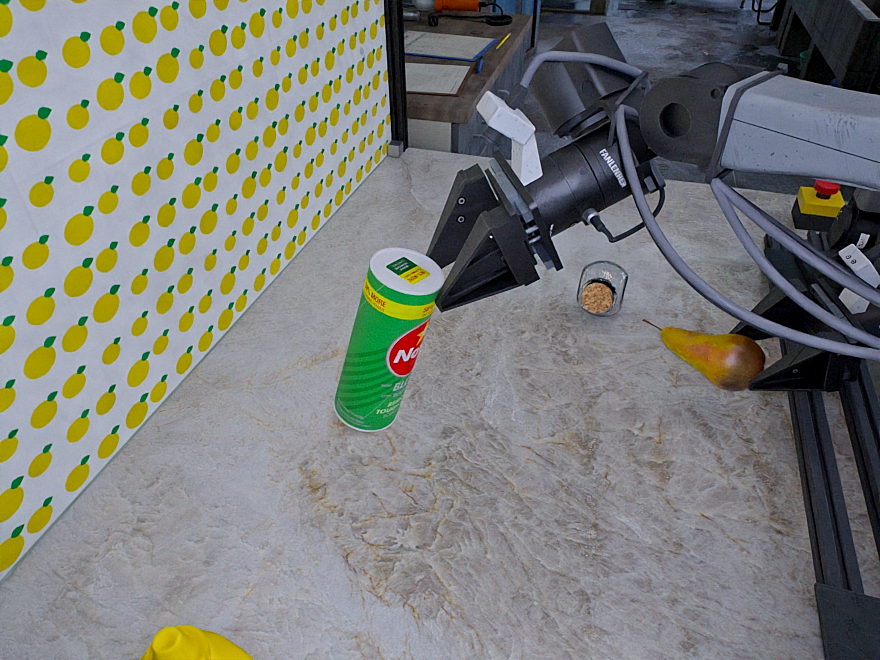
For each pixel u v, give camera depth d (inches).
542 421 31.83
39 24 22.42
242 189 36.10
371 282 21.44
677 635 23.54
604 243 44.96
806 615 24.11
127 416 30.42
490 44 72.99
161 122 29.02
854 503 28.00
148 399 31.65
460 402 32.88
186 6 29.20
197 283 33.72
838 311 27.13
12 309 23.45
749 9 230.04
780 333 15.38
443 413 32.28
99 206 26.47
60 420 26.56
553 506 27.93
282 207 40.71
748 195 50.50
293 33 38.23
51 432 26.22
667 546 26.39
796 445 30.33
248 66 34.54
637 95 19.83
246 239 37.42
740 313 15.85
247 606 24.46
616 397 33.12
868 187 15.05
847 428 31.40
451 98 59.57
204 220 33.32
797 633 23.58
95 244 26.63
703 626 23.79
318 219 45.86
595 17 221.86
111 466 29.73
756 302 39.49
